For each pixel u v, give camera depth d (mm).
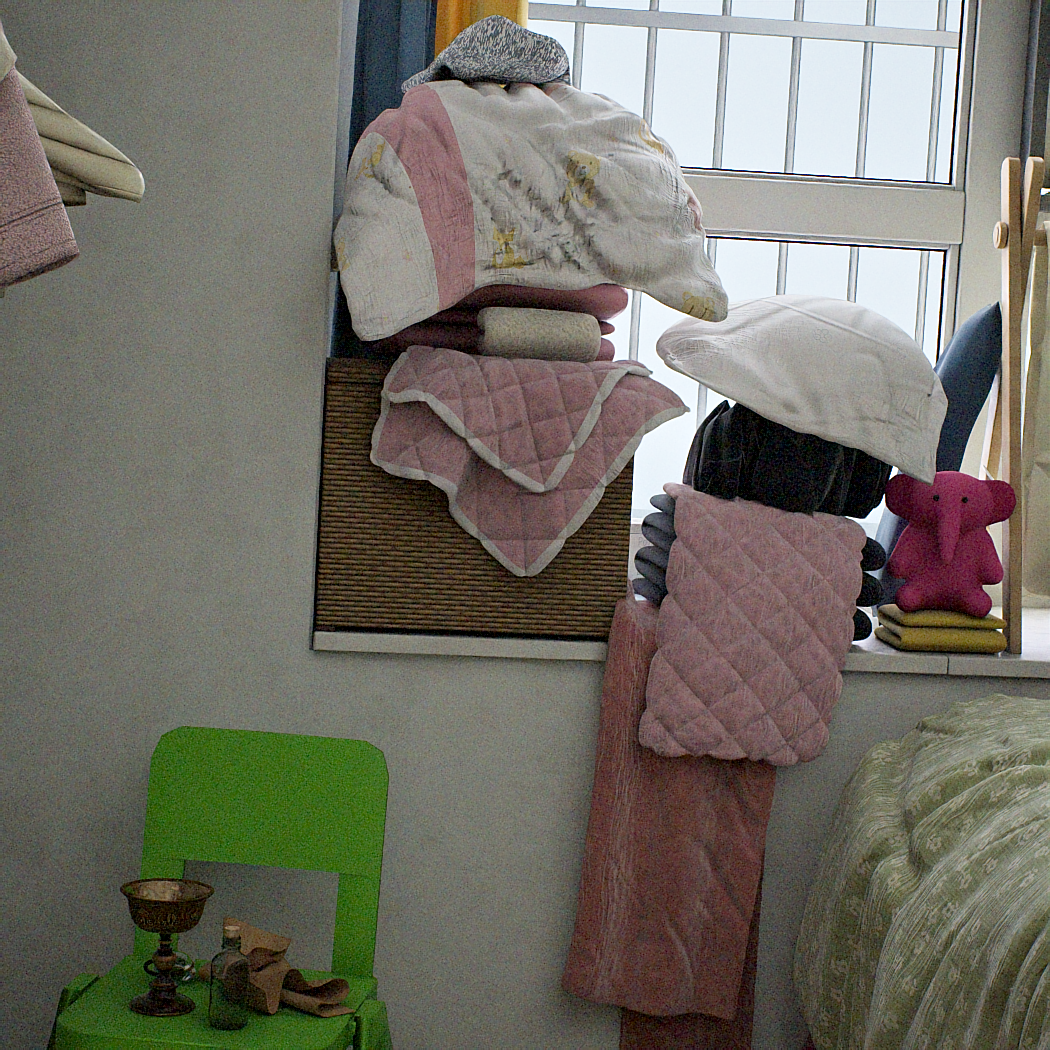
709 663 2855
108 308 2820
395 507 2869
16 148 1957
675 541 2889
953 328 3453
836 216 3407
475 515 2873
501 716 2918
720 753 2843
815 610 2883
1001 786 2494
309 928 2919
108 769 2873
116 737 2871
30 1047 2897
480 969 2947
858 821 2705
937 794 2593
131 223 2813
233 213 2824
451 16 3217
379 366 2884
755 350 2918
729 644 2859
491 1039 2957
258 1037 2485
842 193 3405
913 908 2426
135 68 2796
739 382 2882
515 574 2865
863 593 2974
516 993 2954
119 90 2796
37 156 1968
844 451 2994
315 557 2878
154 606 2860
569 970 2900
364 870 2731
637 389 2836
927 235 3424
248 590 2870
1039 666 2968
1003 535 3060
